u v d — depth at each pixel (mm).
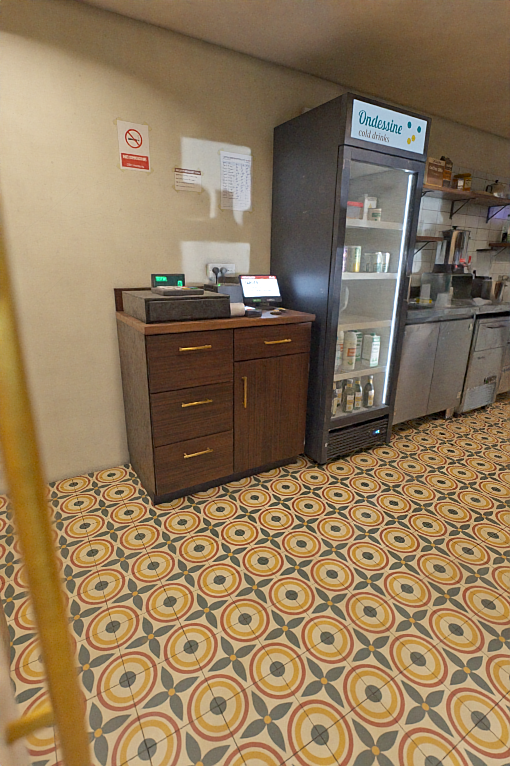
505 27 1794
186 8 1699
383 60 2112
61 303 1933
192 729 1023
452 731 1027
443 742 1003
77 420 2122
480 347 2935
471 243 3509
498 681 1152
